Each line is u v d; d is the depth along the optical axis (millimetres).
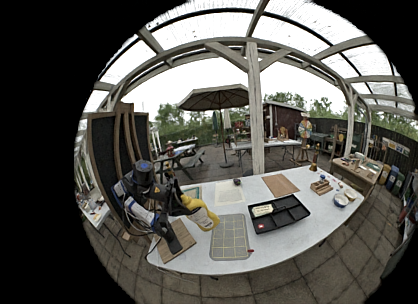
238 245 353
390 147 838
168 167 811
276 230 416
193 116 21144
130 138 271
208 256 293
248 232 420
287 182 790
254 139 864
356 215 893
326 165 2742
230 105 3458
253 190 737
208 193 720
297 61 858
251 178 902
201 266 242
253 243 363
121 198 183
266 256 299
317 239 319
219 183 848
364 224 674
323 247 711
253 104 740
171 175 854
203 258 280
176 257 248
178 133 6327
